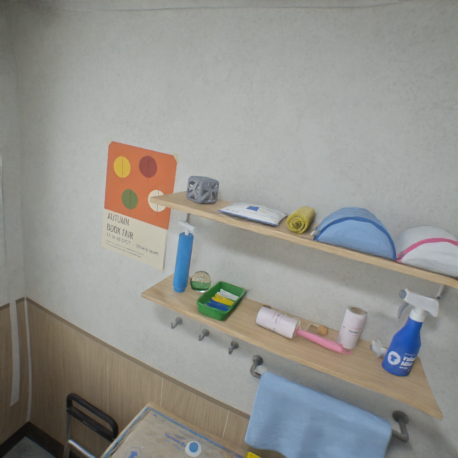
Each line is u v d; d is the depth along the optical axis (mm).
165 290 939
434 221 724
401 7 668
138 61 970
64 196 1233
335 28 726
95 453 1537
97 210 1171
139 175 1055
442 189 703
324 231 654
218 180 938
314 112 789
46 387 1612
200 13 855
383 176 753
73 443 1360
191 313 844
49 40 1108
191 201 852
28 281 1471
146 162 1032
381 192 762
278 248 903
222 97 881
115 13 969
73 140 1153
